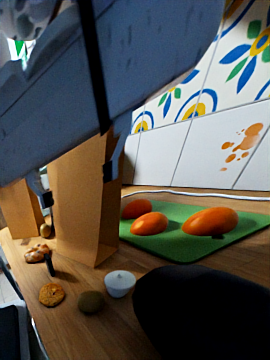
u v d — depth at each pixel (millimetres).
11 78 125
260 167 298
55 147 147
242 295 112
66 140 141
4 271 1110
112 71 108
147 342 215
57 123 136
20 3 108
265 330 100
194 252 271
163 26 91
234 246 257
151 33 94
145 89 107
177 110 364
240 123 296
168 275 150
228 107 299
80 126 131
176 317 133
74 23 99
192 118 348
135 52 100
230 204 320
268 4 227
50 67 119
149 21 92
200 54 93
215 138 332
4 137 160
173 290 138
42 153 154
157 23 92
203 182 382
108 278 264
